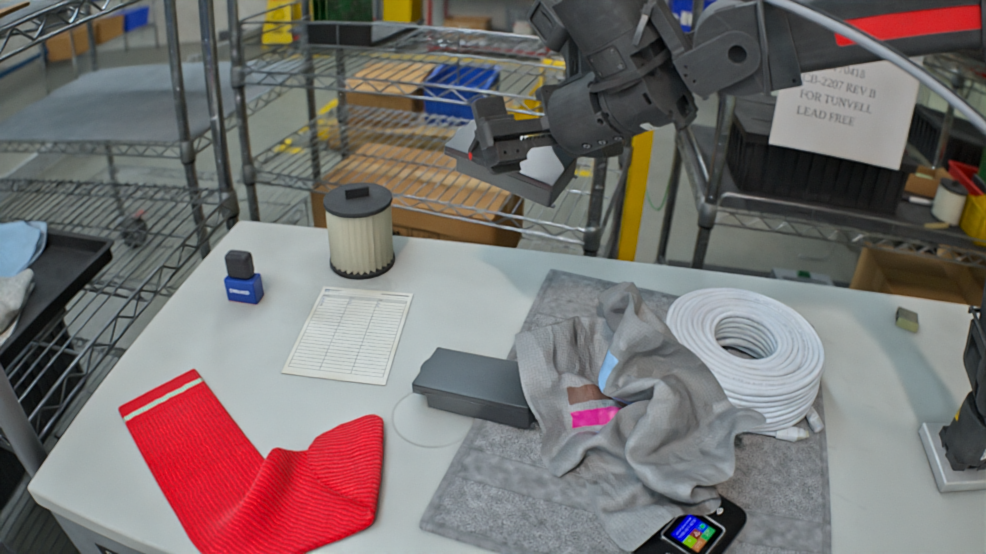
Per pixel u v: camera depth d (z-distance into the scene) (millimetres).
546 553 435
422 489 488
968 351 447
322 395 572
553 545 441
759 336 596
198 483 467
